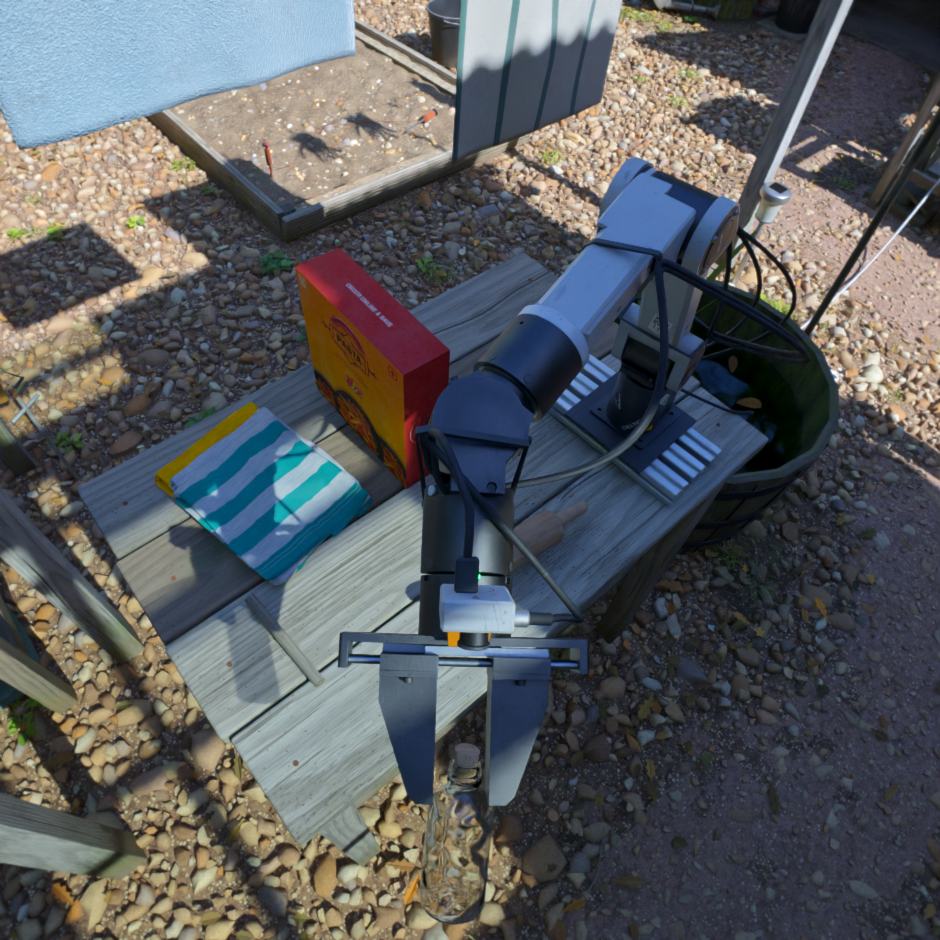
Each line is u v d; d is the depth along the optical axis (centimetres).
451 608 31.9
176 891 120.3
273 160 246.8
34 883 119.3
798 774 137.5
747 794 134.8
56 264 218.3
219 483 79.4
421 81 289.4
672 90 319.6
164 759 134.0
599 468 87.9
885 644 155.4
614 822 131.4
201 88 75.2
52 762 129.5
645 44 350.3
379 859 125.3
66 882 119.8
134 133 268.3
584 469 45.0
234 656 70.7
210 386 190.9
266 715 67.4
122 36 65.6
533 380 41.7
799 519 176.7
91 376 190.0
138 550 77.2
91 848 101.6
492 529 39.4
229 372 192.2
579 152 277.3
